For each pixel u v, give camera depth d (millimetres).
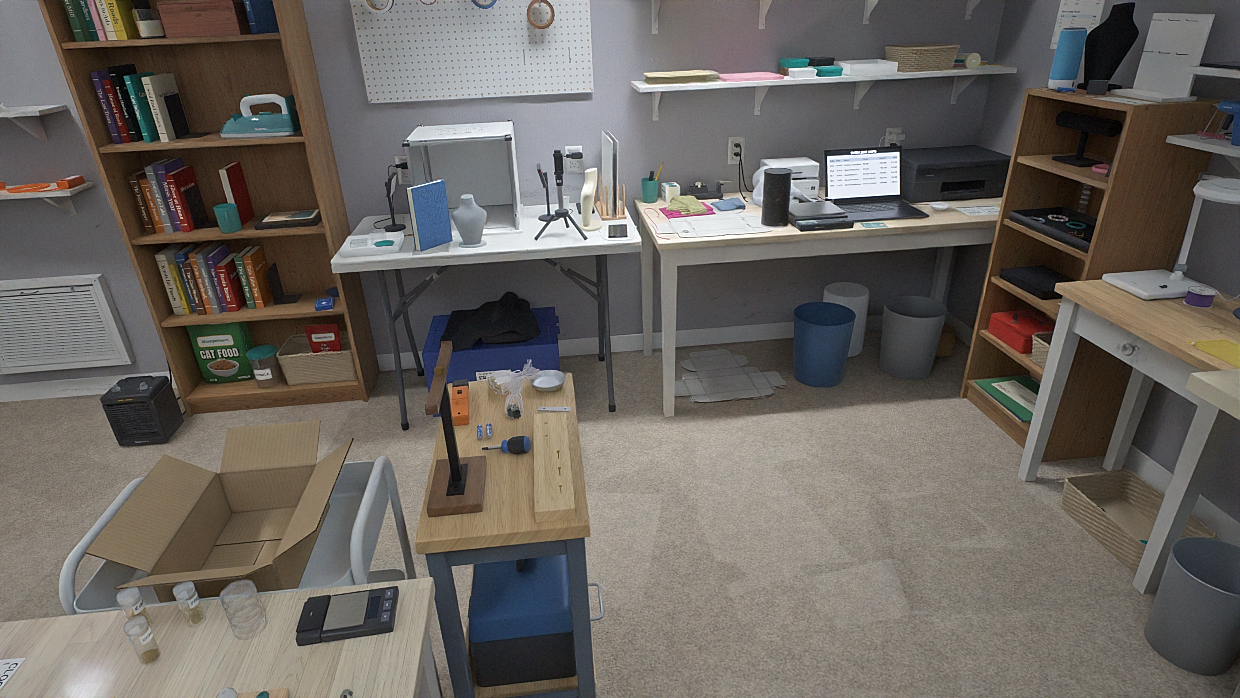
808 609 1914
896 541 2138
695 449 2614
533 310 3108
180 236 2661
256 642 936
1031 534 2143
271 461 1310
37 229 2844
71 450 2768
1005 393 2688
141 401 2690
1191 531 2037
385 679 876
